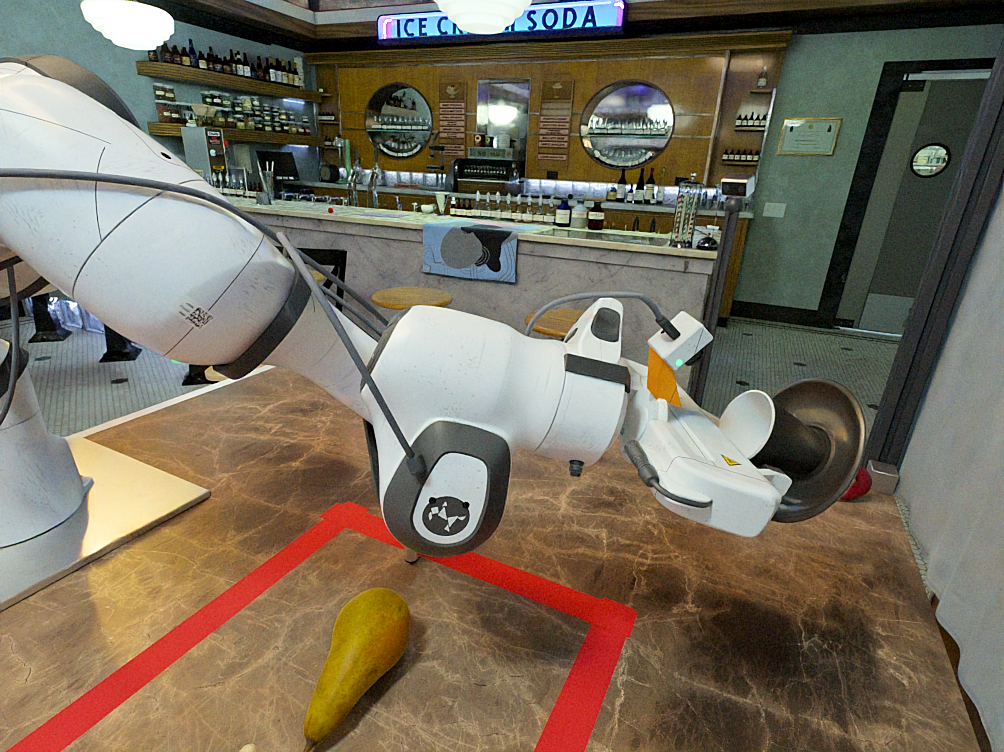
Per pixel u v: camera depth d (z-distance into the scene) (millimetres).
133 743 455
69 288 315
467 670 531
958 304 802
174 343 332
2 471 640
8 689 496
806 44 4227
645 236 2520
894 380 844
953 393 755
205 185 342
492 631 576
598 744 469
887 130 4180
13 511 654
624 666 543
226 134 5053
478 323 376
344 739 464
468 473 361
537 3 4495
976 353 688
